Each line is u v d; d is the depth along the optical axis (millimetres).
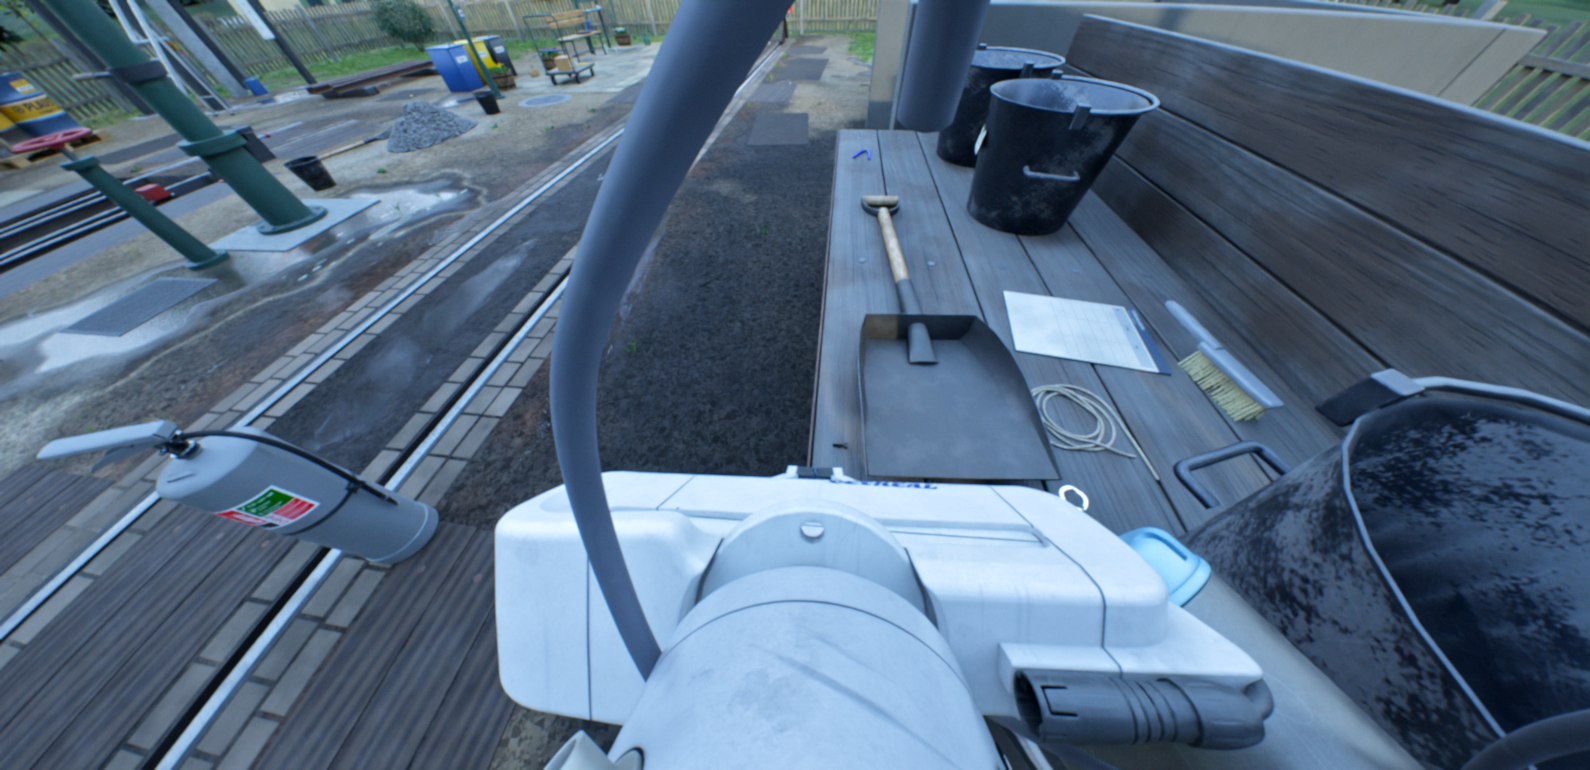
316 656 1051
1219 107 885
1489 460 298
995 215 1112
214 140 2449
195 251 2517
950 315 770
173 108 2294
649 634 70
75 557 1232
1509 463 292
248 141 2667
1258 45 1568
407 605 1141
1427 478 328
